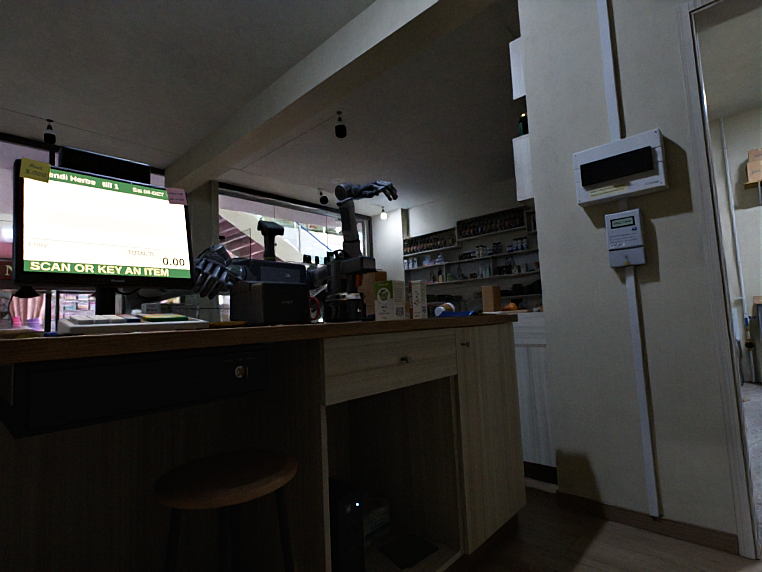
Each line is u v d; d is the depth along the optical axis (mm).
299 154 5432
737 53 3708
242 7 2890
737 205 4846
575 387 1891
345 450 1749
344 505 1139
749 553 1459
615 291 1790
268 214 8269
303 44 3303
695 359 1591
